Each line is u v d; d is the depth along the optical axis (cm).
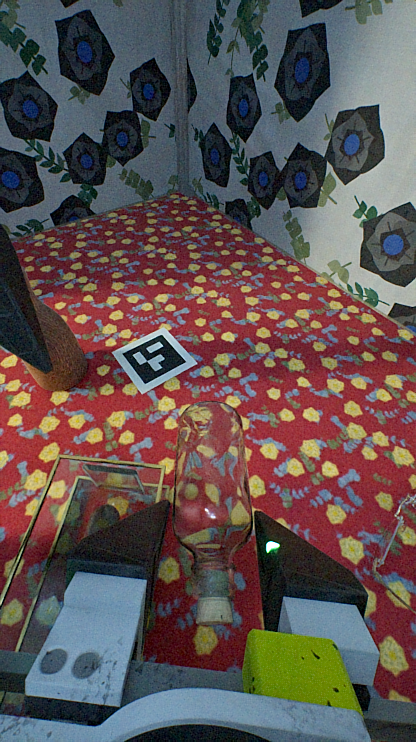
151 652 23.9
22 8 42.4
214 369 41.0
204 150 63.0
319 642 7.8
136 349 43.0
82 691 7.2
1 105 47.2
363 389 39.2
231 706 6.2
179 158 68.1
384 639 24.4
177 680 7.8
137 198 69.1
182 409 37.2
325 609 9.3
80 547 10.3
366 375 40.6
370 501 30.8
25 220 59.0
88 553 10.0
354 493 31.3
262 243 60.2
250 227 62.4
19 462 33.0
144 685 7.7
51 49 46.5
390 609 25.6
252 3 42.2
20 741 6.5
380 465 33.1
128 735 6.2
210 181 65.8
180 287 51.6
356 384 39.7
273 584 11.0
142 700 6.6
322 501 30.8
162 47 54.3
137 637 9.1
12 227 58.5
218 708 6.2
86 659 7.8
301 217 51.5
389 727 8.3
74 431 35.3
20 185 55.1
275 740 6.1
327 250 50.4
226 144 57.5
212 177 64.7
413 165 35.9
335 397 38.4
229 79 50.6
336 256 49.6
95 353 42.5
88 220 65.2
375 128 37.3
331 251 49.9
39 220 60.4
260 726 6.0
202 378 40.0
